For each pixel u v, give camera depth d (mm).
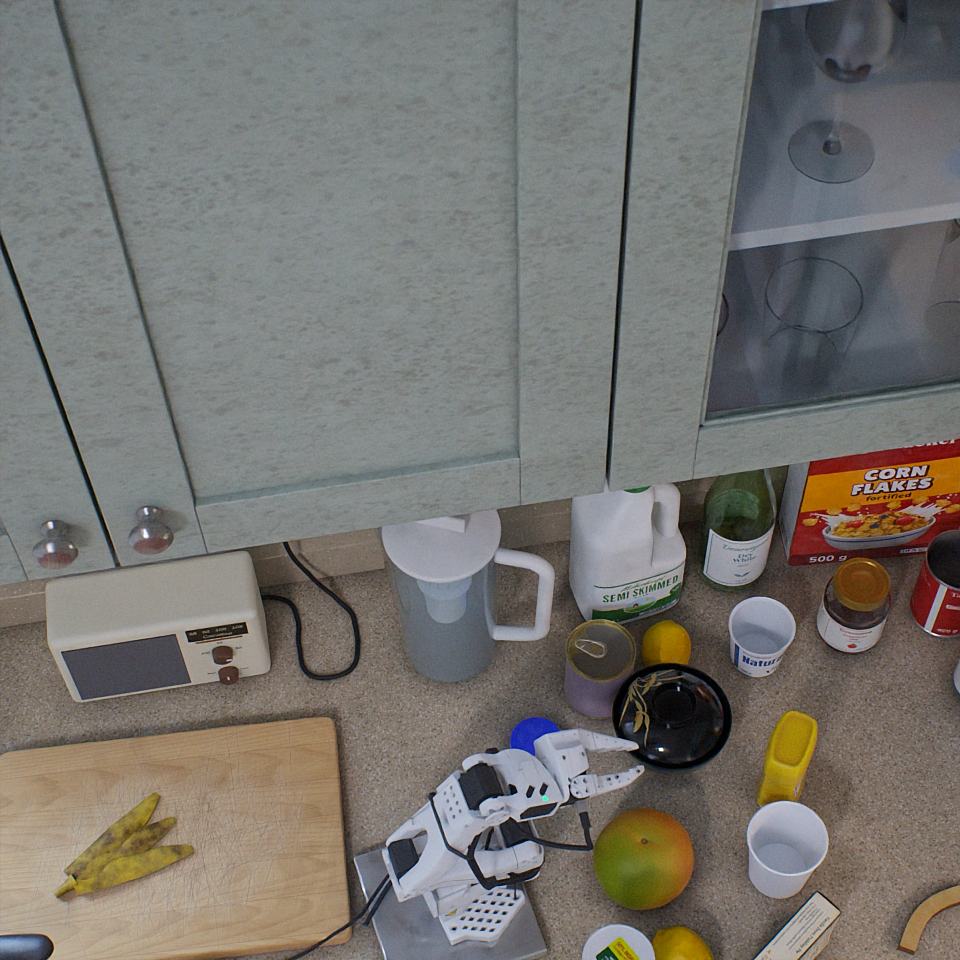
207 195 1170
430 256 1255
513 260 1273
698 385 1422
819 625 2058
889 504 2028
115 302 1228
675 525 2007
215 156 1142
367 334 1314
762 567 2086
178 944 1870
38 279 1196
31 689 2056
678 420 1457
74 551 1417
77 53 1056
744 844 1941
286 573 2108
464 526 1856
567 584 2117
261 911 1888
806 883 1917
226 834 1934
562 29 1093
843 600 1985
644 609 2067
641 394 1419
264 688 2051
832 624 2022
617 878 1843
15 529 1428
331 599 2112
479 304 1307
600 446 1469
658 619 2090
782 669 2053
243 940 1871
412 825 1750
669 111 1166
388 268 1258
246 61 1083
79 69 1066
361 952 1885
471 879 1784
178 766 1978
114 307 1232
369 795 1979
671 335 1362
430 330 1322
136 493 1415
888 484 1993
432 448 1446
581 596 2059
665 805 1967
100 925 1883
